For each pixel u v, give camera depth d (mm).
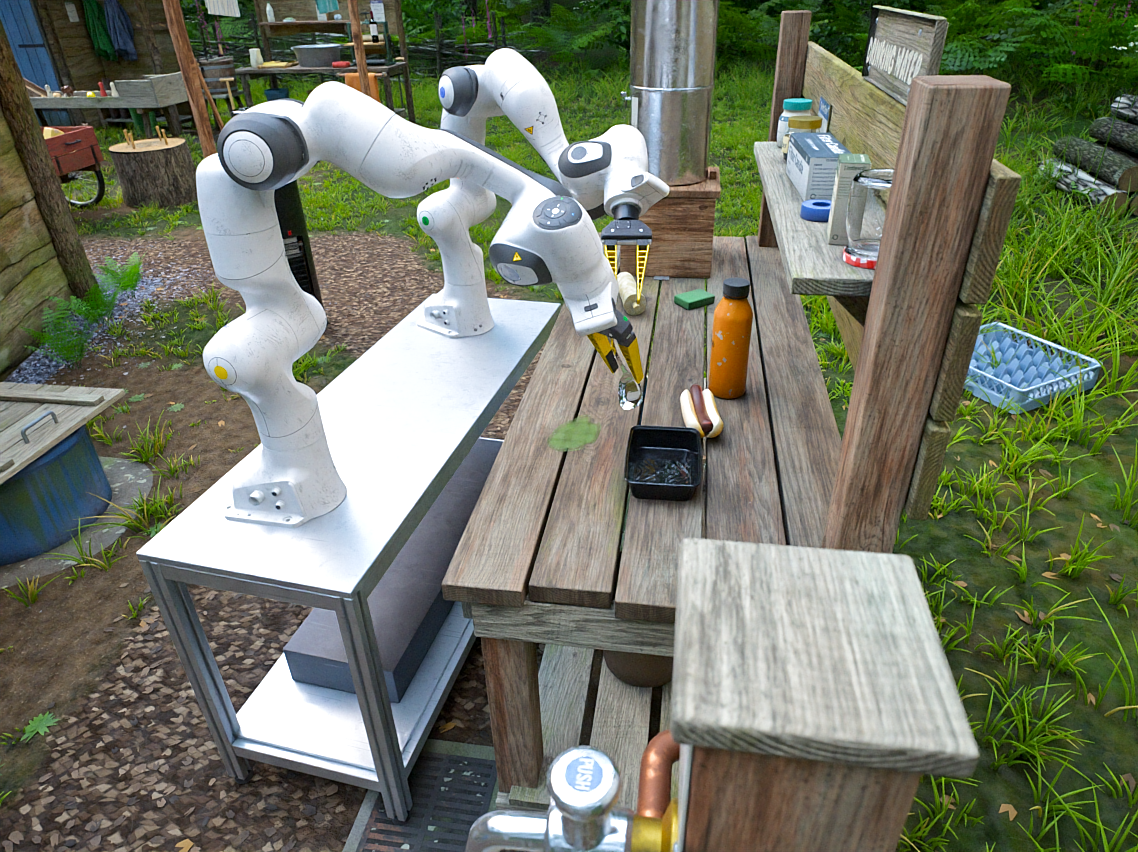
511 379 1893
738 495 1182
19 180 3684
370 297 4184
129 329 3879
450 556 1896
